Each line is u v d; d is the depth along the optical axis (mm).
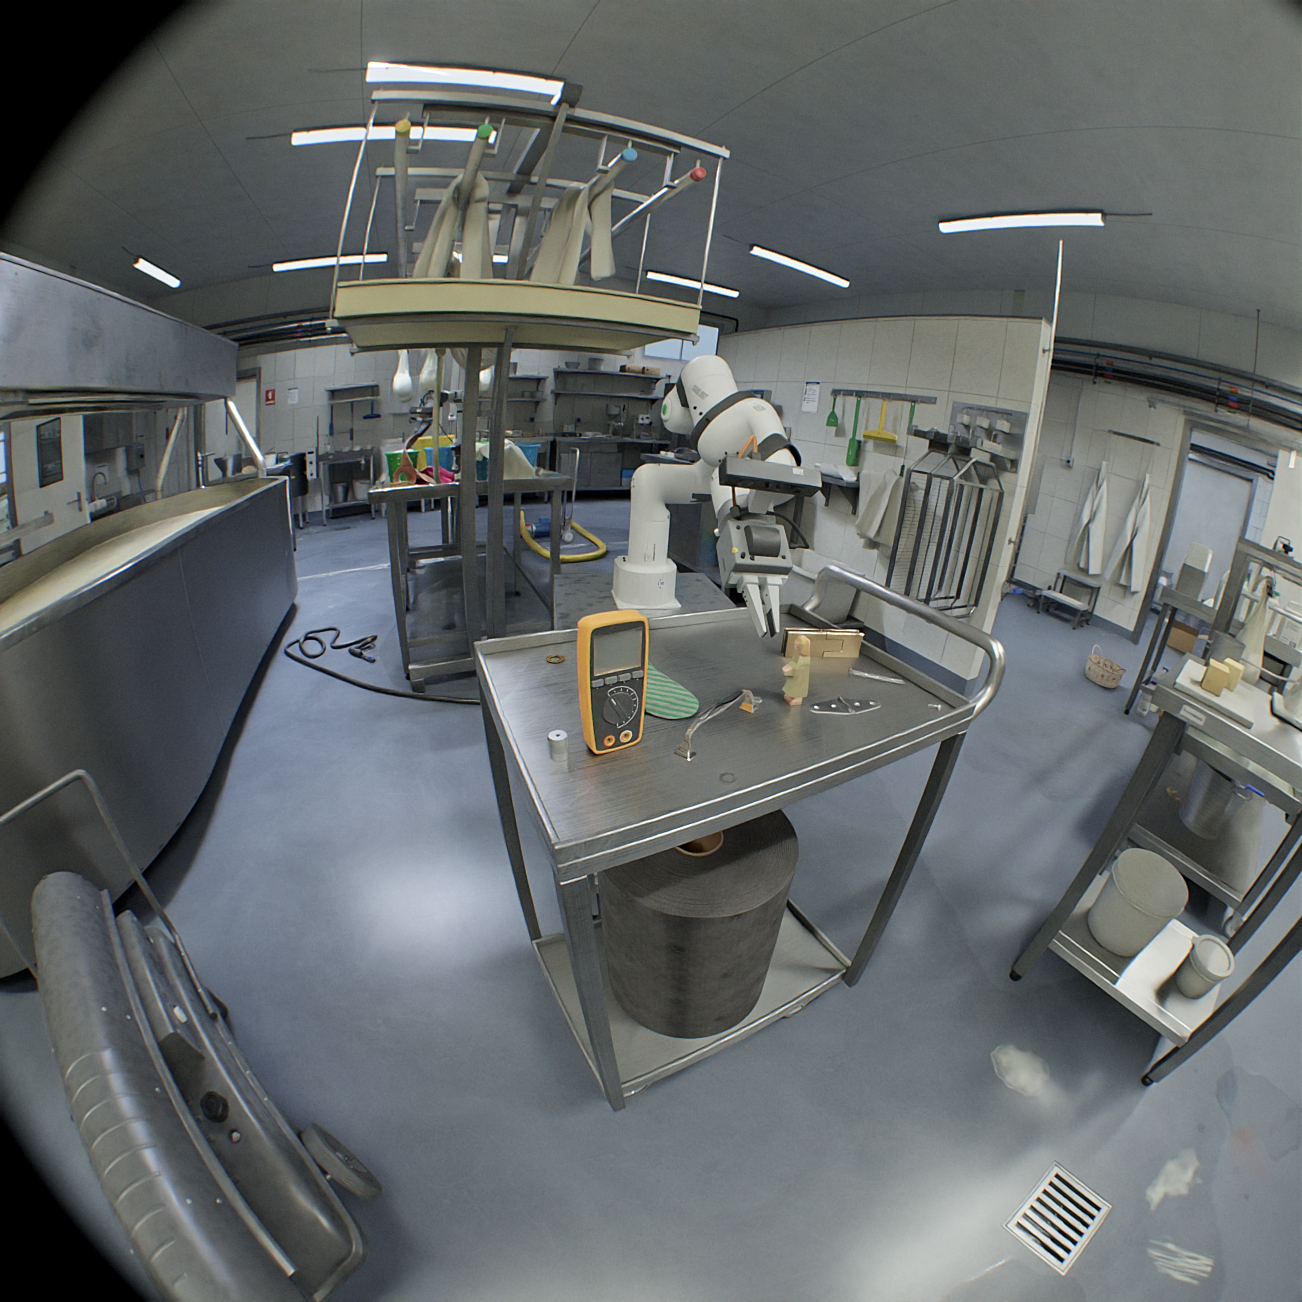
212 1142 247
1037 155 1803
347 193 2249
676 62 1501
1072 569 4611
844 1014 1020
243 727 1493
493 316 1030
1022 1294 365
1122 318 3430
